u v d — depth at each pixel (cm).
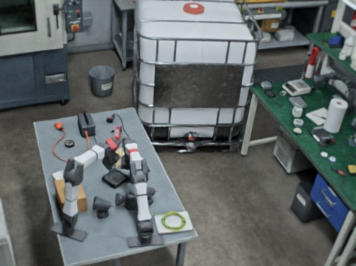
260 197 402.0
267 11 539.6
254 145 458.6
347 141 347.5
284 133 420.6
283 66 589.1
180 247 273.2
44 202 380.3
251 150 452.2
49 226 360.6
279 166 436.0
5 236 297.1
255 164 436.2
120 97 509.5
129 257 343.1
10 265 315.8
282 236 368.2
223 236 365.1
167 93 399.3
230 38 385.3
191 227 266.7
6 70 440.6
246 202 396.3
